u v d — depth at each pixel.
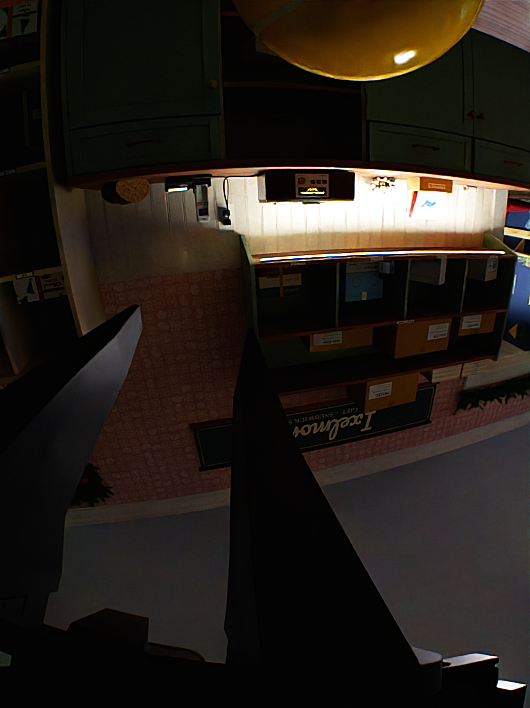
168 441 1.792
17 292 1.052
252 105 1.153
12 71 0.702
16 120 0.907
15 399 0.053
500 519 1.750
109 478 1.794
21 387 0.056
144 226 1.335
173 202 1.327
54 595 1.356
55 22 0.724
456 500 1.934
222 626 1.314
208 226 1.406
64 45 0.710
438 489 2.035
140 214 1.311
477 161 1.207
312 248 1.563
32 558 0.059
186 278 1.476
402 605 1.369
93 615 0.051
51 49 0.745
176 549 1.705
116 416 1.653
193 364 1.650
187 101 0.897
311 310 1.682
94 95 0.816
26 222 1.174
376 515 1.895
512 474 2.068
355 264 1.479
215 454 1.876
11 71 0.701
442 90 1.057
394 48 0.054
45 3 0.627
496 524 1.723
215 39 0.827
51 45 0.738
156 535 1.785
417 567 1.551
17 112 0.895
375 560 1.618
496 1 0.087
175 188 1.138
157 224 1.346
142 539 1.752
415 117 1.079
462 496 1.957
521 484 1.973
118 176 0.924
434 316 1.590
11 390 0.055
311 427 1.969
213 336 1.619
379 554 1.650
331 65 0.063
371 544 1.713
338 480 2.169
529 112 1.164
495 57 1.027
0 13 0.605
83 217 1.204
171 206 1.331
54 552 0.070
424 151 1.149
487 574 1.444
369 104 1.027
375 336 1.793
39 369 0.061
